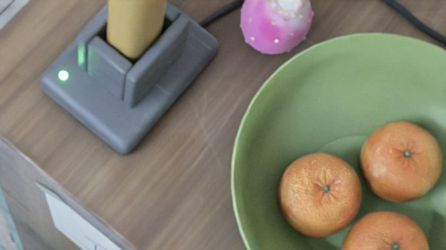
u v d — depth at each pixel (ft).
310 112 2.452
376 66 2.442
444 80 2.425
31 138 2.406
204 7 2.579
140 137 2.394
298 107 2.434
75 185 2.387
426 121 2.490
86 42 2.212
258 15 2.374
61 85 2.383
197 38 2.471
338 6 2.636
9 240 4.851
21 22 2.493
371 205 2.456
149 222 2.386
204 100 2.501
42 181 2.597
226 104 2.506
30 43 2.480
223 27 2.569
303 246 2.385
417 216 2.465
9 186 3.099
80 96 2.381
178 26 2.250
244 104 2.513
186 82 2.444
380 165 2.341
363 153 2.385
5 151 2.617
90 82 2.396
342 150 2.489
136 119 2.384
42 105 2.435
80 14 2.523
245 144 2.281
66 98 2.378
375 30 2.630
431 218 2.468
